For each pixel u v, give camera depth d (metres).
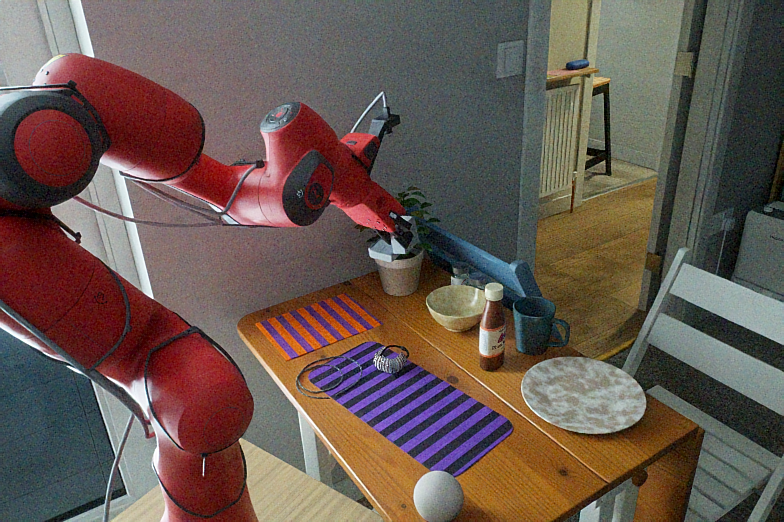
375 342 1.290
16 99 0.537
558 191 3.584
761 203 2.588
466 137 1.610
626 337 2.555
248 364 1.495
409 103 1.479
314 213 0.905
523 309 1.251
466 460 0.984
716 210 2.413
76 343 0.637
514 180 1.760
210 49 1.192
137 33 1.115
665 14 4.000
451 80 1.521
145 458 1.633
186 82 1.190
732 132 2.279
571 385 1.129
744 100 2.246
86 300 0.629
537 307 1.249
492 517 0.887
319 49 1.311
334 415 1.097
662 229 2.555
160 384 0.709
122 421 1.560
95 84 0.636
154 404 0.707
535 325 1.184
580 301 2.824
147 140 0.684
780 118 2.427
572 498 0.910
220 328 1.419
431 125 1.536
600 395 1.100
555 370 1.161
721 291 1.397
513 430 1.042
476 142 1.634
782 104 2.398
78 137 0.563
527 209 1.811
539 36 1.604
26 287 0.588
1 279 0.576
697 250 2.415
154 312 0.743
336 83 1.359
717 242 2.505
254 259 1.403
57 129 0.546
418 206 1.605
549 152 3.424
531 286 1.275
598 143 4.719
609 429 1.006
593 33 3.374
